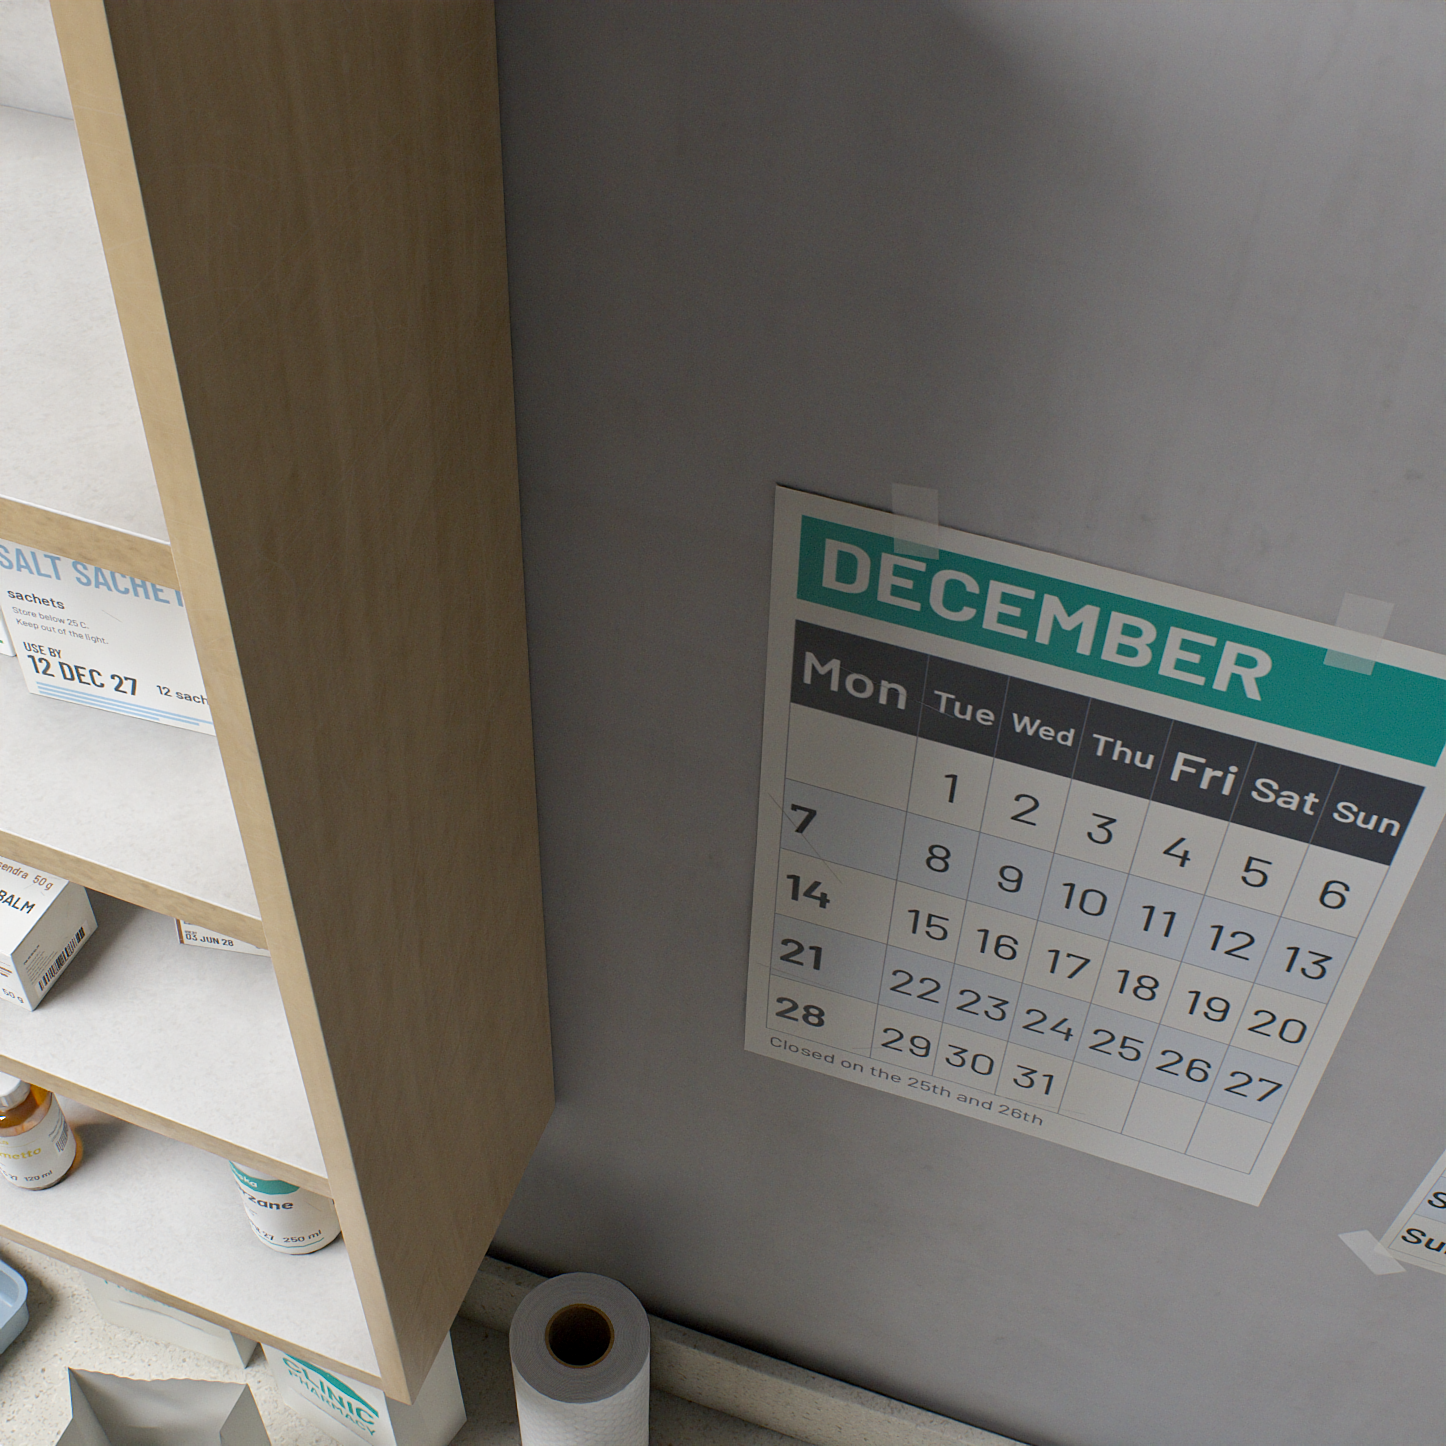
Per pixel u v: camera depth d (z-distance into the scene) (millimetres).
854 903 959
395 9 591
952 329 696
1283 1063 928
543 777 979
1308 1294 1077
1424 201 595
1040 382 699
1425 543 688
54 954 953
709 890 998
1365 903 831
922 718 848
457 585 792
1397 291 621
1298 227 618
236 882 750
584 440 801
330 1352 1082
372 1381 1083
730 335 734
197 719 795
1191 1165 1016
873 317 705
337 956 776
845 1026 1037
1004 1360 1266
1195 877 858
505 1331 1473
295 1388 1382
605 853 1007
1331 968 869
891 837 914
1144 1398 1237
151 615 753
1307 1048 914
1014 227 656
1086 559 751
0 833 767
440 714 815
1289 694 762
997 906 922
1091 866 878
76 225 707
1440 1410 1120
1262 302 642
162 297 511
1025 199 647
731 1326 1376
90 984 963
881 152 654
